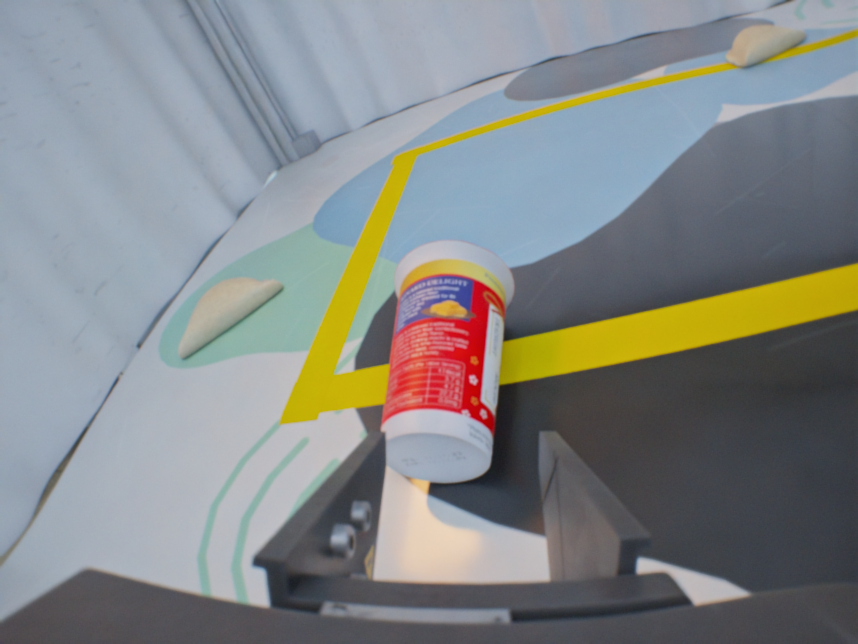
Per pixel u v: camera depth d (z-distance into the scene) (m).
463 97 0.739
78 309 0.455
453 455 0.201
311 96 0.841
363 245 0.456
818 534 0.134
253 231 0.646
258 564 0.053
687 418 0.196
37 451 0.381
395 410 0.202
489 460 0.201
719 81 0.442
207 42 0.730
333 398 0.305
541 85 0.637
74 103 0.471
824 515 0.137
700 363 0.213
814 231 0.237
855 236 0.219
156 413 0.386
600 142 0.428
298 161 0.860
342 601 0.053
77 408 0.428
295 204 0.654
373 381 0.302
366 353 0.327
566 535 0.090
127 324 0.526
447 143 0.587
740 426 0.180
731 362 0.205
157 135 0.596
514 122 0.555
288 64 0.798
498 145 0.516
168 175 0.619
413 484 0.231
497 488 0.211
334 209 0.568
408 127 0.722
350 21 0.731
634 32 0.691
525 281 0.316
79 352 0.445
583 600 0.052
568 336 0.263
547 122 0.516
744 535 0.147
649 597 0.050
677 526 0.163
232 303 0.440
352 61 0.790
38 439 0.383
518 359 0.266
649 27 0.680
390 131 0.747
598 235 0.321
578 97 0.544
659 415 0.203
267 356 0.377
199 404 0.367
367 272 0.412
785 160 0.297
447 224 0.420
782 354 0.194
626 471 0.191
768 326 0.209
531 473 0.210
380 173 0.601
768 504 0.151
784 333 0.201
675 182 0.332
